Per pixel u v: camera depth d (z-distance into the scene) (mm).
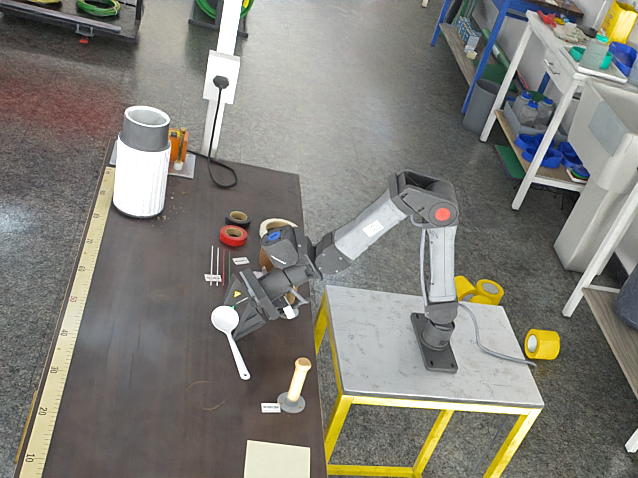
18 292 2606
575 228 3892
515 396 1650
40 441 1211
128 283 1562
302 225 1931
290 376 1507
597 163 3459
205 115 3980
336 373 1569
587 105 3585
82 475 1194
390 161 4258
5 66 3712
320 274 1521
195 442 1311
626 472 2902
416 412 2784
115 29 4157
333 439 1596
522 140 4469
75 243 2891
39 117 3467
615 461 2930
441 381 1609
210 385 1422
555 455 2847
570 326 3557
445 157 4529
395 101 4935
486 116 4867
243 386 1446
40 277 2695
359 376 1540
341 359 1561
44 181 3120
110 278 1556
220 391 1418
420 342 1671
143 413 1323
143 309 1518
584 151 3590
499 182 4505
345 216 3661
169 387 1386
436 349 1666
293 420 1422
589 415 3095
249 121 4085
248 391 1441
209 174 1943
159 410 1339
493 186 4437
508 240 3999
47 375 1319
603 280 3998
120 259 1610
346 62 5178
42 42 4017
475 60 5450
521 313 3508
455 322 1787
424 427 2738
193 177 1939
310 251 1505
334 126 4369
